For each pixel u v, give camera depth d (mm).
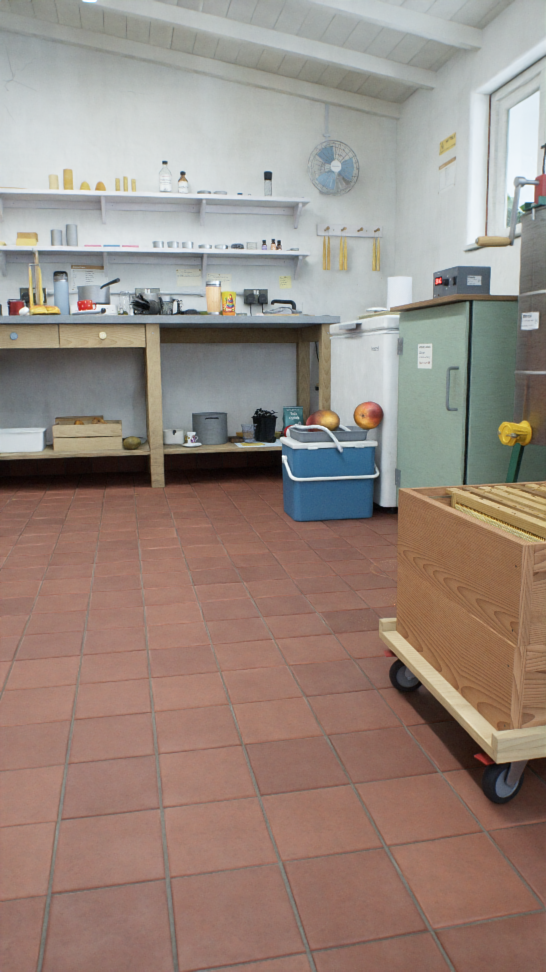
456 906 894
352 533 2834
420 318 2735
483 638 1120
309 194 4398
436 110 3874
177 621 1896
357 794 1138
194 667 1611
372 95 4294
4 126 3996
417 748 1266
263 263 4388
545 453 2514
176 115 4168
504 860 976
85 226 4170
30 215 4100
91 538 2788
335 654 1676
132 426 4415
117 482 4063
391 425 3064
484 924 864
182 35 3861
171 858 988
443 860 979
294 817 1077
